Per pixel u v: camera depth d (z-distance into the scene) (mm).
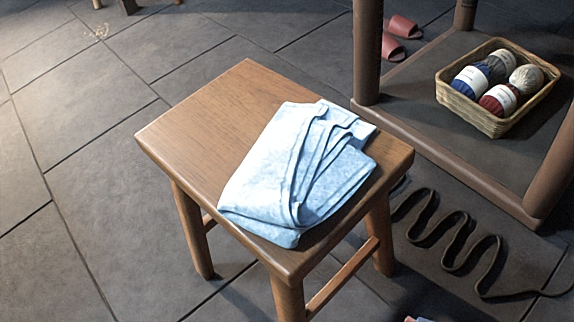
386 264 776
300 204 439
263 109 594
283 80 633
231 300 842
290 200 446
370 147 523
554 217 868
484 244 854
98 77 1467
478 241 852
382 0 860
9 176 1172
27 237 1005
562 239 832
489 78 1009
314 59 1364
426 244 876
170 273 898
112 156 1170
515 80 978
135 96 1352
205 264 832
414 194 960
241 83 640
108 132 1245
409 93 1102
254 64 670
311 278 857
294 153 484
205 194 503
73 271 923
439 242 874
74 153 1208
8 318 845
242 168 481
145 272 905
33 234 1010
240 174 472
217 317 820
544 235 843
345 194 465
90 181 1114
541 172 736
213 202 494
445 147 963
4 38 1898
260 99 609
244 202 443
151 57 1503
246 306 830
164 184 1075
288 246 432
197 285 873
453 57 1192
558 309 726
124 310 846
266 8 1642
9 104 1449
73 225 1016
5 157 1237
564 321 707
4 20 2078
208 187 510
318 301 646
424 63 1184
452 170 944
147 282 888
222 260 908
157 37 1600
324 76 1297
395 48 1296
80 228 1007
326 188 466
